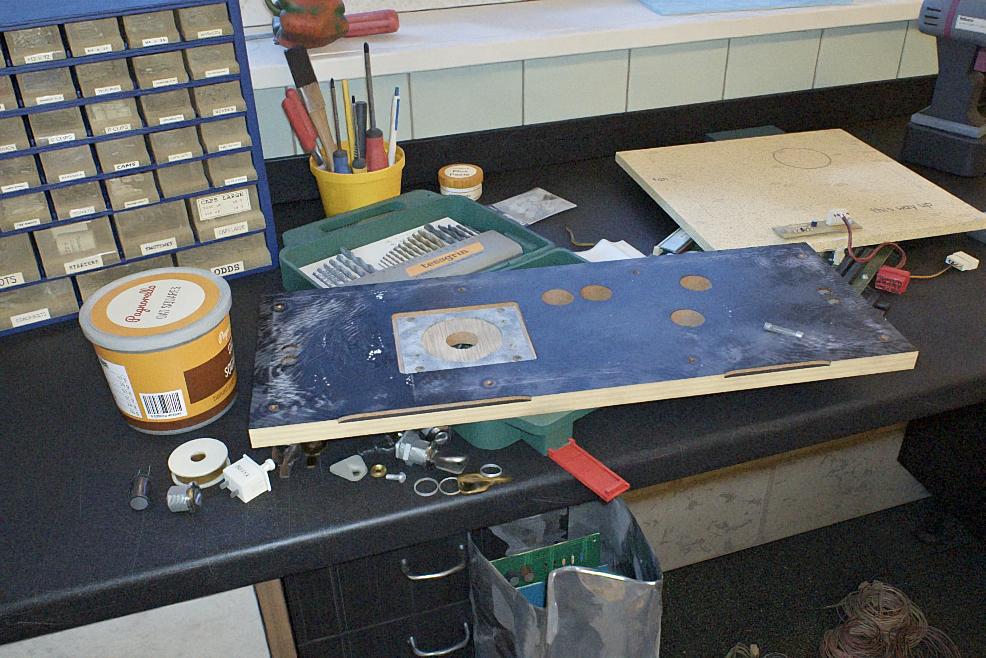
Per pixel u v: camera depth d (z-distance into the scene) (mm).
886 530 1860
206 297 724
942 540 1818
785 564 1787
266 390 688
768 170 1095
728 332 747
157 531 638
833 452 1752
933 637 1628
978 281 923
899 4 1239
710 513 1726
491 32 1122
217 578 625
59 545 627
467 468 690
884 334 741
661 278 827
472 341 767
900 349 722
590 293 824
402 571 695
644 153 1149
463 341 771
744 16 1176
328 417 658
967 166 1145
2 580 600
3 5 803
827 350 722
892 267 914
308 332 758
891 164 1107
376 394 682
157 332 680
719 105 1245
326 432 661
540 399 679
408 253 957
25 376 806
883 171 1088
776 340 736
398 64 1061
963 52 1112
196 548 623
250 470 665
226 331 729
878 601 1639
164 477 687
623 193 1127
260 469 665
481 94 1133
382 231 996
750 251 870
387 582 709
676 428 727
